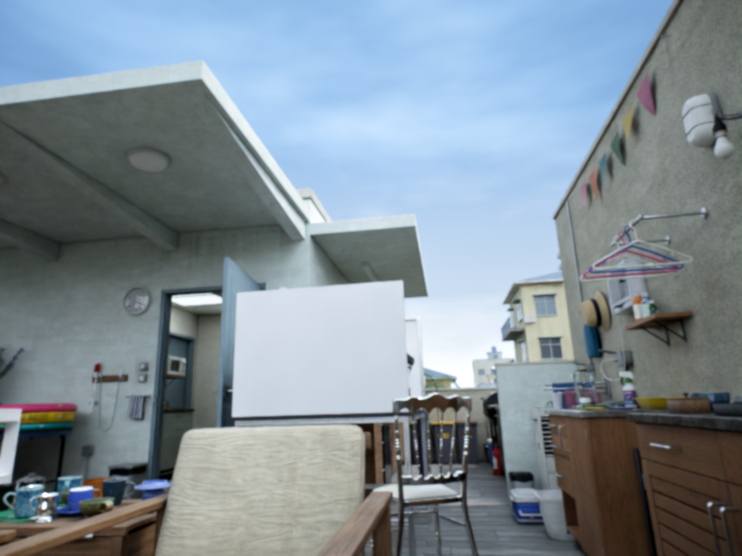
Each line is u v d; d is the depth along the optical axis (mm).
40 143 3613
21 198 4507
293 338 3241
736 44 1890
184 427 7006
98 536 1653
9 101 3150
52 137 3539
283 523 1509
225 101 3275
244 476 1606
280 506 1537
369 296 3213
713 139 2020
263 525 1515
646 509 2262
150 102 3169
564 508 3131
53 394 5232
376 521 1266
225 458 1648
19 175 4080
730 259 2016
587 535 2550
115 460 4945
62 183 4238
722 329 2109
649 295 2807
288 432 1669
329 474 1566
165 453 6504
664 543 1740
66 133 3493
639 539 2277
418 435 5773
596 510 2351
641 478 2294
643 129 2737
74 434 5084
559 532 3190
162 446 6447
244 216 5063
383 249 5770
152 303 5307
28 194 4430
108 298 5409
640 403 2559
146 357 5164
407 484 2273
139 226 4846
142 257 5466
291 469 1595
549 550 2983
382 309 3175
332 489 1541
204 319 8785
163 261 5412
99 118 3326
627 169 2994
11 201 4564
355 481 1551
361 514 1299
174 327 8022
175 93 3086
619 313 3081
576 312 4338
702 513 1457
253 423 3177
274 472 1598
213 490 1597
